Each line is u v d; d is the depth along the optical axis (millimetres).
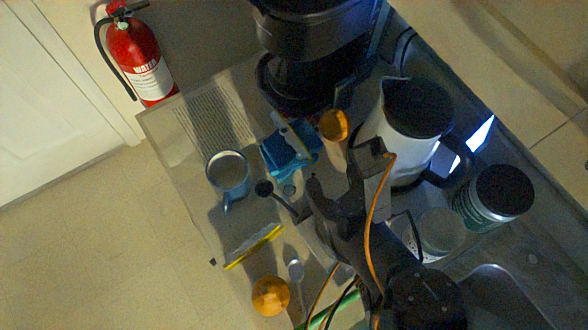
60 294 1592
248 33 1680
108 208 1732
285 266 765
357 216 485
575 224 727
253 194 820
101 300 1586
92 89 1420
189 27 1462
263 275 758
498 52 301
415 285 390
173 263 1648
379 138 422
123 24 1133
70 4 1134
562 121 284
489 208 684
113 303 1583
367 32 737
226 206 728
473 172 849
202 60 1653
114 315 1566
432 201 822
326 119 823
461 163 661
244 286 749
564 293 754
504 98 319
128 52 1185
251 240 755
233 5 1499
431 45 361
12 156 1491
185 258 1656
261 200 815
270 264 766
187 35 1489
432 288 385
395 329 400
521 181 697
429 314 364
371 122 716
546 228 797
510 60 295
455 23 323
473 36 314
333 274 749
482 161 860
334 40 679
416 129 637
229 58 1744
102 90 1471
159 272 1632
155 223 1711
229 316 1573
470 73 337
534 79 286
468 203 731
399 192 805
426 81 674
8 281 1607
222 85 920
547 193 747
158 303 1586
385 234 462
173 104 898
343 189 828
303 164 829
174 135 868
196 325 1558
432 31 351
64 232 1688
